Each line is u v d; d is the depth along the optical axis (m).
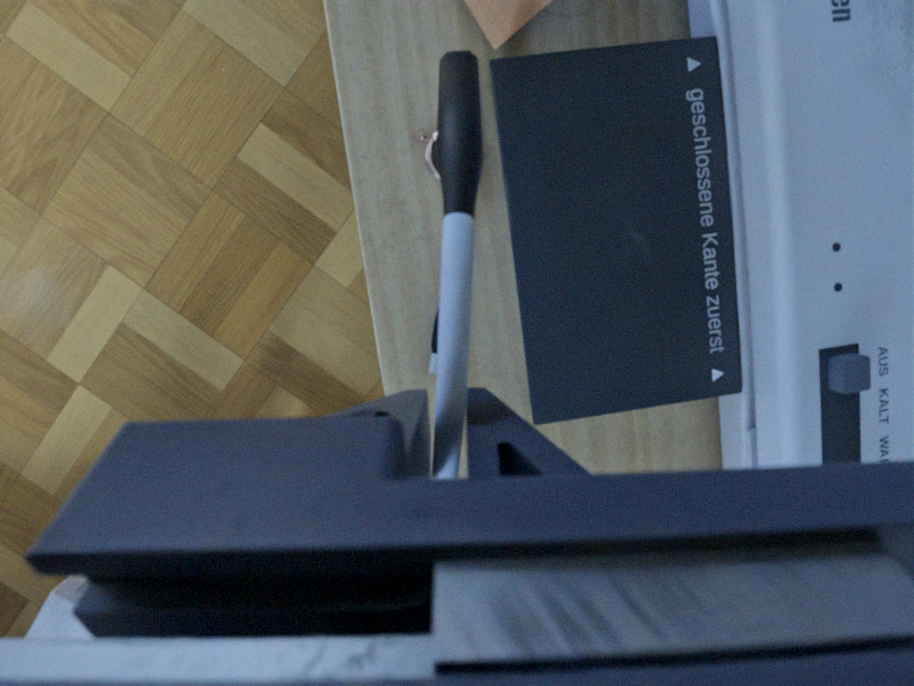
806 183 0.239
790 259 0.244
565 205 0.271
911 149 0.240
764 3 0.230
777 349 0.256
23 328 1.021
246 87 0.990
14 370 1.030
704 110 0.269
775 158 0.239
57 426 1.050
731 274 0.282
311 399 1.076
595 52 0.262
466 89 0.100
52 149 0.981
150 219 1.010
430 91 0.292
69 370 1.038
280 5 0.975
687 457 0.330
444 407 0.090
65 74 0.965
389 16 0.285
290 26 0.981
